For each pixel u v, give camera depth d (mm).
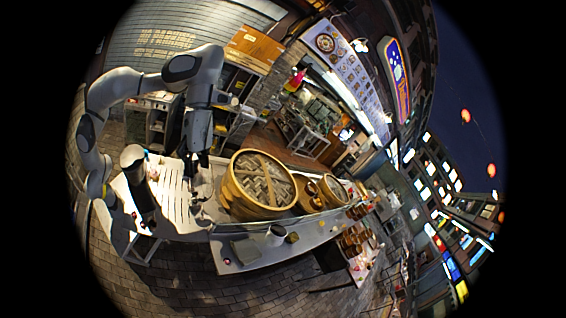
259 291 955
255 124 3876
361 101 2599
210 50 196
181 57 148
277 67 1634
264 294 947
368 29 1174
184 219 483
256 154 922
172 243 777
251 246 606
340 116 5036
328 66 1824
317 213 967
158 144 1174
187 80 206
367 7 662
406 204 4348
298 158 3992
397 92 2585
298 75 1928
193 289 558
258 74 1250
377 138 4381
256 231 715
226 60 968
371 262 1108
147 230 278
